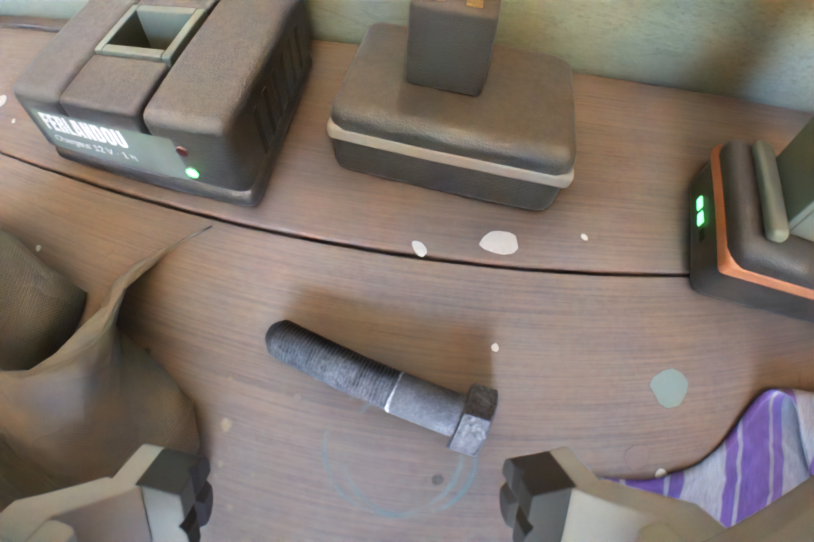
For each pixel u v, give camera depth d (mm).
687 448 107
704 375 127
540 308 157
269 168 194
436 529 100
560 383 135
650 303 154
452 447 107
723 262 132
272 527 99
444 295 163
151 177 185
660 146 215
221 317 154
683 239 174
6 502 55
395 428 127
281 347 135
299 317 156
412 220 188
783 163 135
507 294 163
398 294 164
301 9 211
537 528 53
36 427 81
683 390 124
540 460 66
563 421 124
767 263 120
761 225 128
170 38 205
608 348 142
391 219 189
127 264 166
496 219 188
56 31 285
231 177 166
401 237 182
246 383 136
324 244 180
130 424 108
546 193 173
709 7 208
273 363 143
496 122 168
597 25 236
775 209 123
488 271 170
